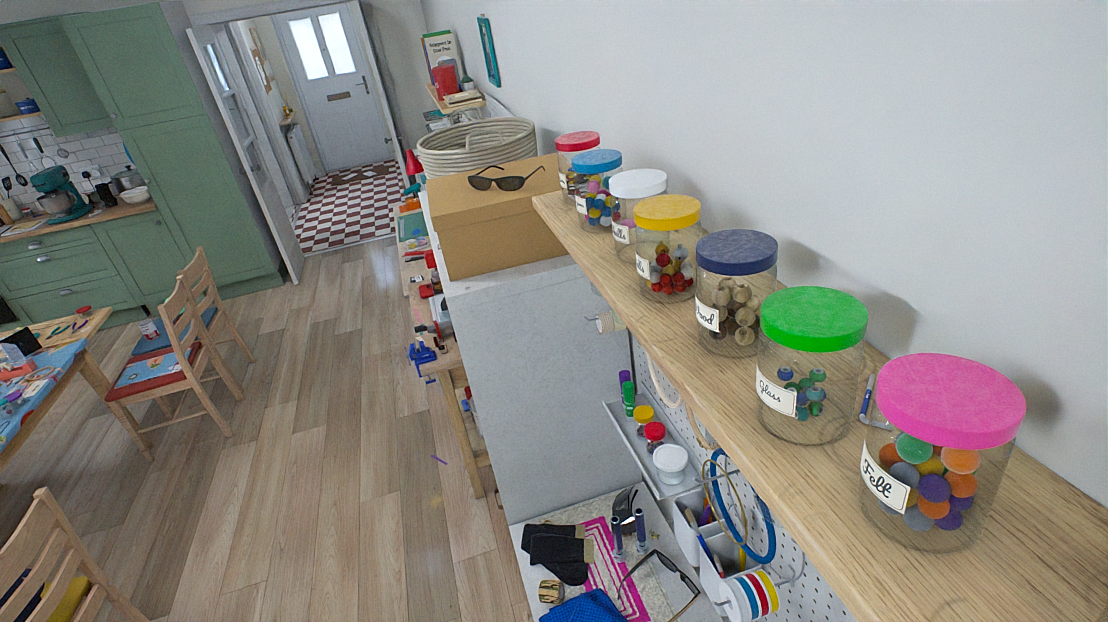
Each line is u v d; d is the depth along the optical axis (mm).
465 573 2307
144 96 4027
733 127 738
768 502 465
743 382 572
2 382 2636
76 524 2856
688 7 767
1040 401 434
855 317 446
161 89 4035
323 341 4046
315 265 5238
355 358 3796
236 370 3881
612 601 1319
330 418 3288
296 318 4403
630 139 1088
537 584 1387
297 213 6615
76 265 4402
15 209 4515
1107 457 397
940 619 358
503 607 2160
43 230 4194
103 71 3900
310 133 7580
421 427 3107
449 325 2324
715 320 589
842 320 445
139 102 4035
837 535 416
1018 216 413
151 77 3988
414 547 2449
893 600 371
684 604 1293
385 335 3993
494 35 2092
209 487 2946
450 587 2263
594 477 1567
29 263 4303
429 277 2960
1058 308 403
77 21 3738
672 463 1095
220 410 3511
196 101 4118
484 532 2463
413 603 2227
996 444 340
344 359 3805
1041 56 371
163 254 4534
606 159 880
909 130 482
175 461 3160
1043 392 429
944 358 392
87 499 3001
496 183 1239
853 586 383
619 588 1325
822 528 422
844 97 543
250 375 3803
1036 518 405
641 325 684
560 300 1276
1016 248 420
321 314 4399
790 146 638
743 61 681
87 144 4540
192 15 4337
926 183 480
